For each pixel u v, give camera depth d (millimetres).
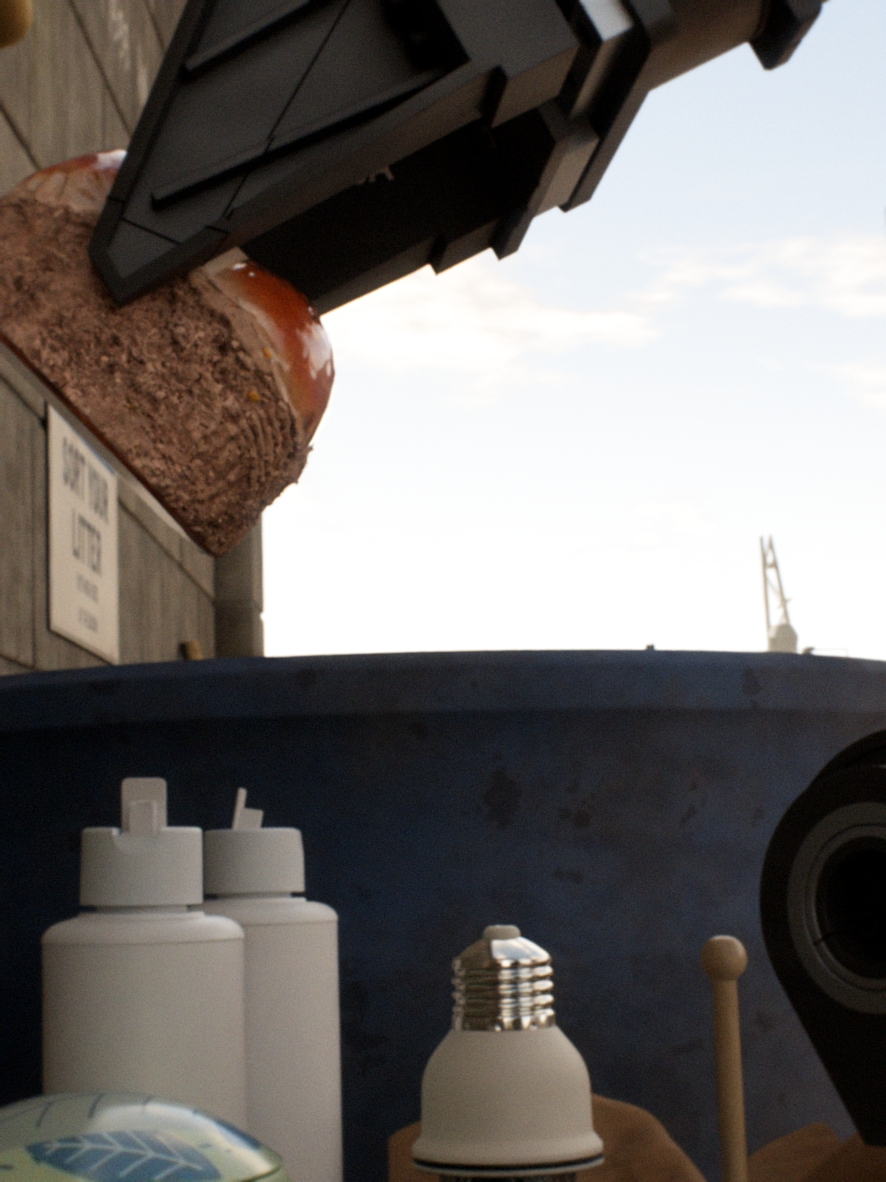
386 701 976
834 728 1060
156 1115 532
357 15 408
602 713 989
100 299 400
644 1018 987
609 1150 734
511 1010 578
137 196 399
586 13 403
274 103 404
